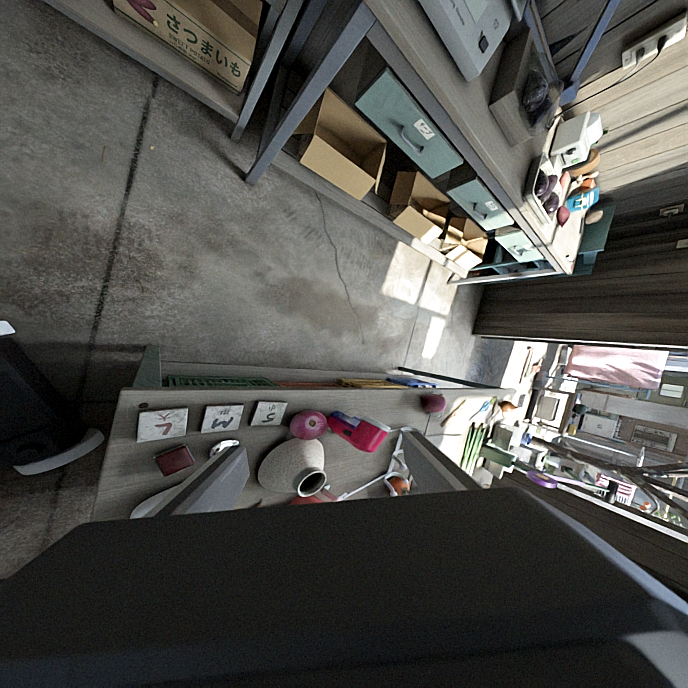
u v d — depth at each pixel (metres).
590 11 0.726
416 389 0.765
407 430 0.771
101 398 0.912
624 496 3.723
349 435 0.490
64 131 0.754
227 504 0.087
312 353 1.429
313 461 0.473
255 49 0.918
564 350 4.849
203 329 1.073
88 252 0.828
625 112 0.982
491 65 0.671
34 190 0.740
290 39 0.876
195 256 1.009
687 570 1.375
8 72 0.679
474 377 2.766
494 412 1.190
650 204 1.451
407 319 1.889
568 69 0.870
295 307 1.314
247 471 0.109
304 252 1.290
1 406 0.652
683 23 0.705
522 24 0.641
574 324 1.940
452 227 1.598
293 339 1.340
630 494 3.684
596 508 1.675
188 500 0.068
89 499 0.943
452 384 2.490
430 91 0.594
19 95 0.696
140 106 0.841
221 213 1.037
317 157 0.970
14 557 0.850
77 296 0.831
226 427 0.419
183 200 0.955
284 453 0.470
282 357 1.320
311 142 0.921
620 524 1.585
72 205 0.790
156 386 0.409
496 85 0.684
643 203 1.451
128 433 0.351
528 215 1.000
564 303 2.012
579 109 0.994
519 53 0.649
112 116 0.807
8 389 0.654
